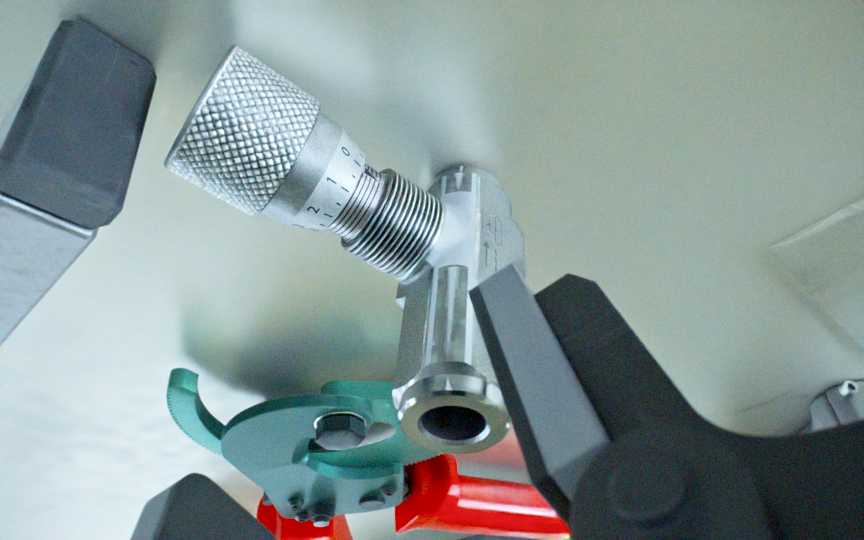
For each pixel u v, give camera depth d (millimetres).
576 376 61
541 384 57
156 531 79
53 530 434
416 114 180
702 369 329
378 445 316
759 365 332
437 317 150
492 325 70
